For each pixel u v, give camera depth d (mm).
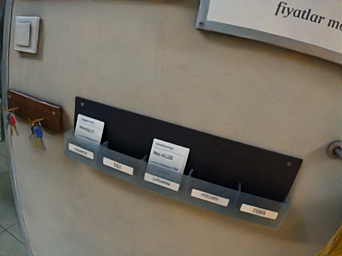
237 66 315
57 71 419
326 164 302
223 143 344
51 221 556
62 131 451
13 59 457
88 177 457
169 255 443
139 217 440
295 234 344
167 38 337
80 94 412
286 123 310
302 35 265
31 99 444
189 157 368
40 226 587
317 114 292
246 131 333
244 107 325
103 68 383
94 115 408
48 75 429
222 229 386
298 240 344
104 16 360
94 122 408
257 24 281
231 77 321
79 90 411
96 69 388
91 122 410
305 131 303
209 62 326
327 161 301
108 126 403
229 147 343
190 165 370
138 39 351
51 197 524
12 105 473
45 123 444
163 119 370
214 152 352
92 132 409
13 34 441
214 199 339
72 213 510
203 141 354
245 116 328
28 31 401
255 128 327
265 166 331
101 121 405
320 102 287
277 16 269
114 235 480
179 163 366
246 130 332
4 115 509
